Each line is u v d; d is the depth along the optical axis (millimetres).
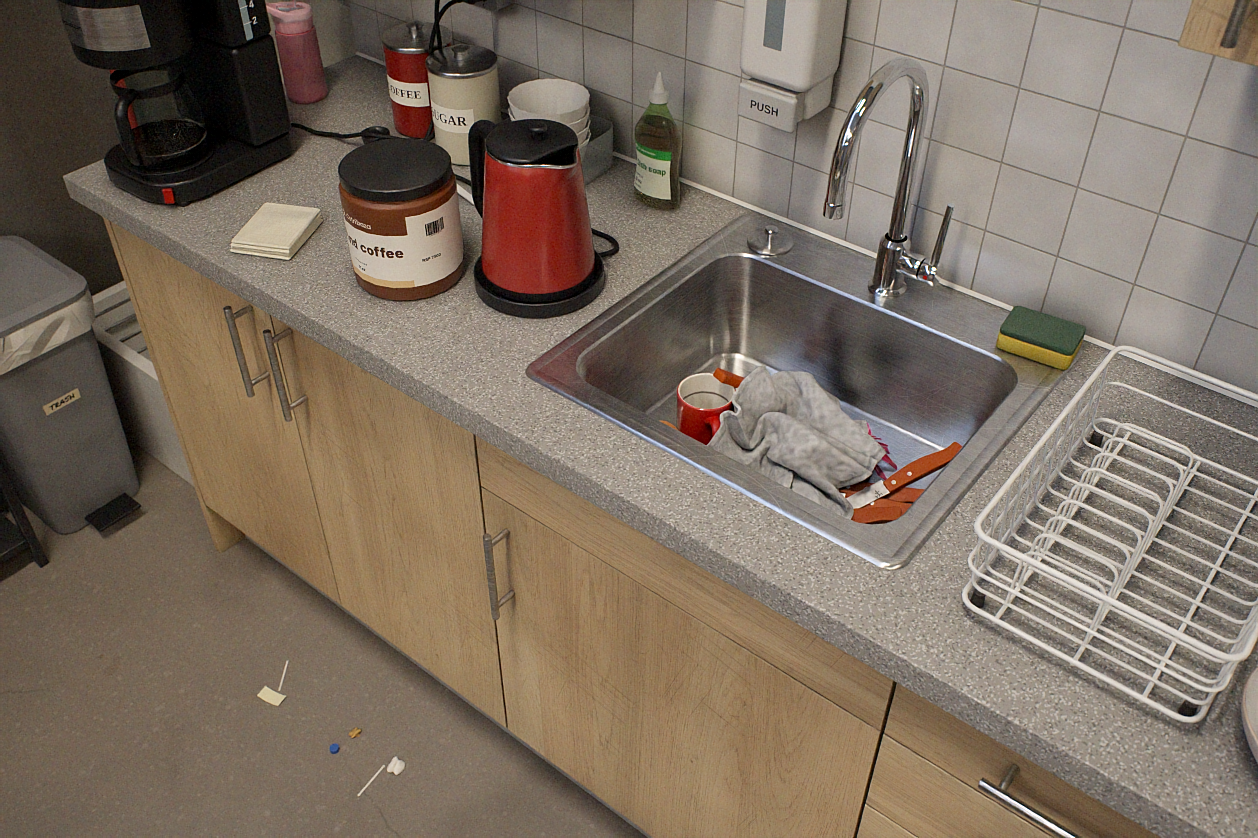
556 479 1345
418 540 1769
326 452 1819
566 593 1554
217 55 1732
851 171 1601
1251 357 1371
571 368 1447
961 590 1173
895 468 1556
